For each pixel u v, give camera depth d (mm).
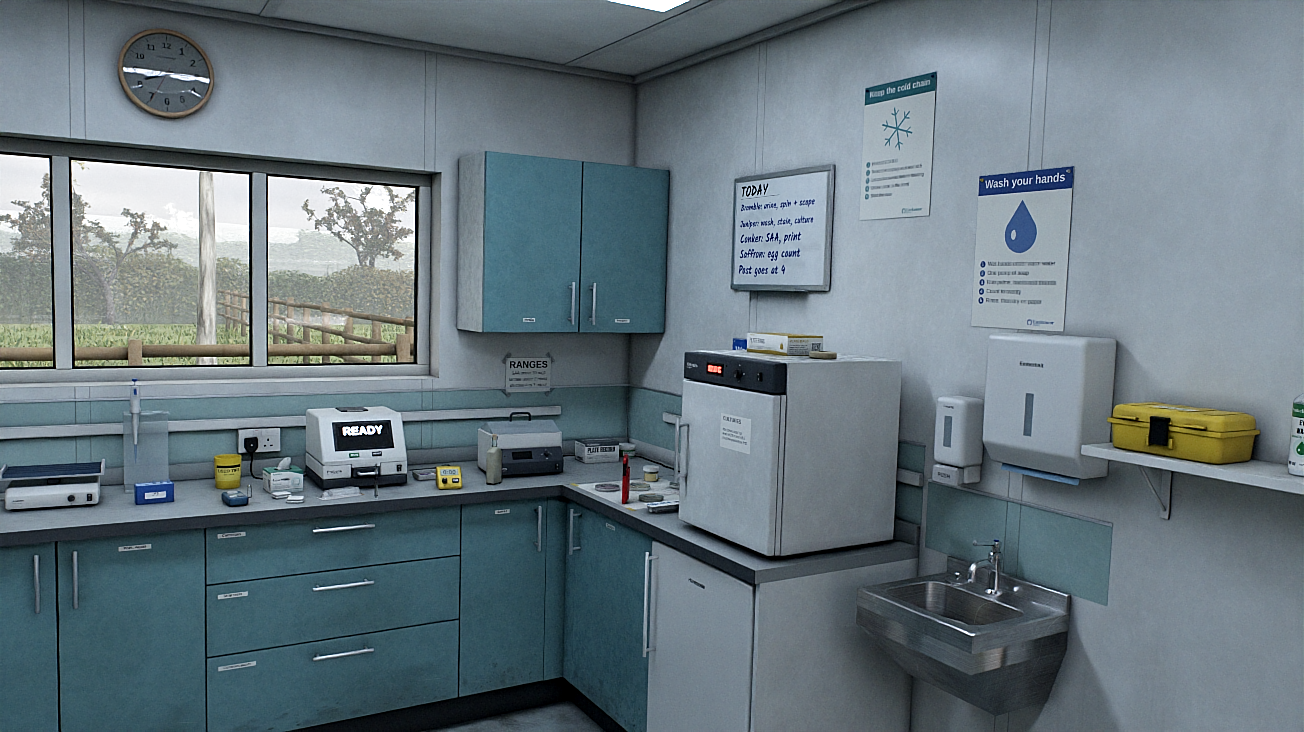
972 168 2705
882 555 2818
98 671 2912
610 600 3380
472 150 3973
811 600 2690
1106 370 2311
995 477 2651
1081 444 2285
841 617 2754
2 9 3126
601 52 3871
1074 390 2286
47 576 2823
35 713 2836
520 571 3605
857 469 2786
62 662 2861
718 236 3795
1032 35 2528
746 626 2647
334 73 3670
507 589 3584
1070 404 2296
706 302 3874
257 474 3627
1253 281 2058
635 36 3611
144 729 2990
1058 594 2465
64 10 3213
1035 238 2526
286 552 3165
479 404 4079
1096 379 2294
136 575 2943
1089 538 2404
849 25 3131
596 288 3962
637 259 4050
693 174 3944
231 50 3481
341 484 3396
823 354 2769
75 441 3330
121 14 3297
